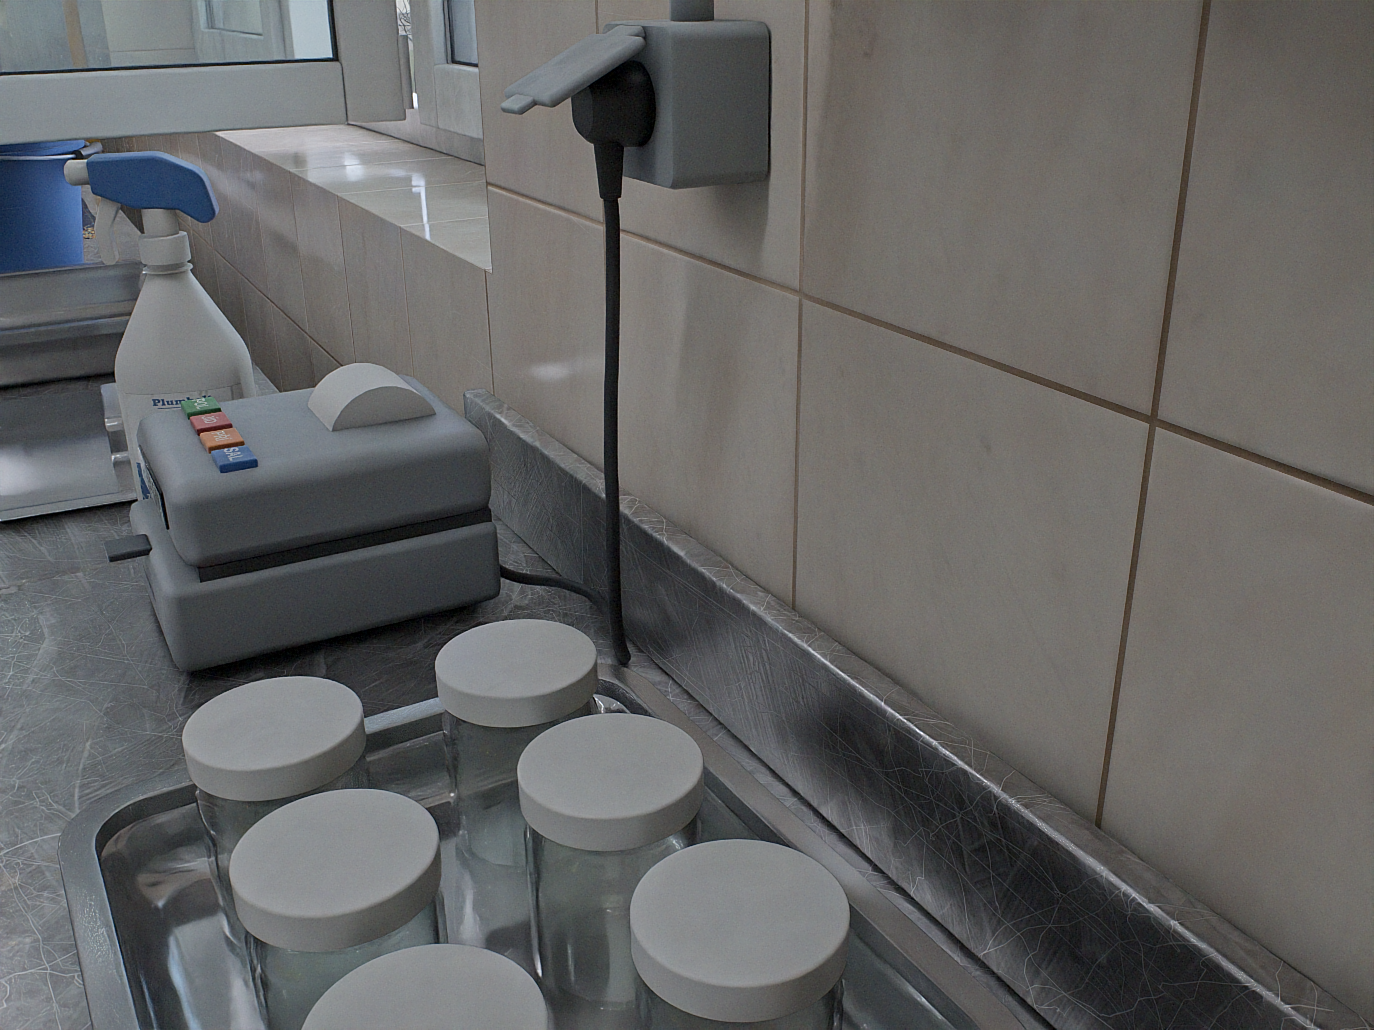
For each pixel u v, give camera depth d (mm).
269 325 1783
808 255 591
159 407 907
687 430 732
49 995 484
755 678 615
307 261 1497
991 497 511
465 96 1438
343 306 1386
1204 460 415
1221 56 379
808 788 591
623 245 757
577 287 828
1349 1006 405
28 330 1239
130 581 820
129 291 1549
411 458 717
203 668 698
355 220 1274
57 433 1130
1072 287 451
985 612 529
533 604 786
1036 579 497
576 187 799
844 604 622
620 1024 465
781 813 522
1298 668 398
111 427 1055
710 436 709
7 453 1083
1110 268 434
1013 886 469
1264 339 386
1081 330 451
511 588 807
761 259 627
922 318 527
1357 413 363
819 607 643
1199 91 389
